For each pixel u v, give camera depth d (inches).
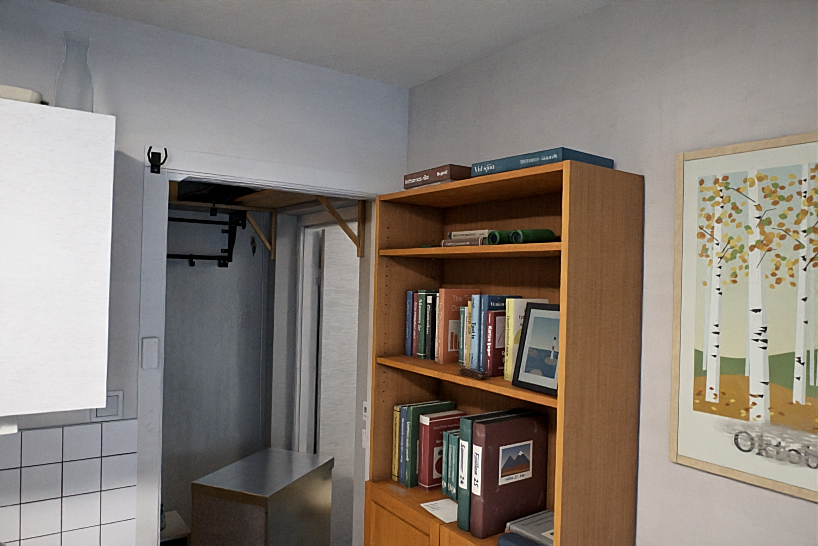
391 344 76.57
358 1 61.92
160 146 69.70
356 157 85.40
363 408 98.69
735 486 49.00
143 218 68.39
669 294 54.49
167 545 120.12
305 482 106.79
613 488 54.18
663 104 55.44
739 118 49.57
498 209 72.55
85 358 53.00
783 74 46.73
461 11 63.66
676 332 52.90
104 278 53.88
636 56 57.95
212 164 73.02
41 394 50.99
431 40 71.77
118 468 66.97
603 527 53.37
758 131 48.26
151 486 69.07
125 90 67.37
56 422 63.59
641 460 56.36
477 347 64.09
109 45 66.32
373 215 92.09
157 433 69.45
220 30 70.15
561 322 50.43
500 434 60.64
